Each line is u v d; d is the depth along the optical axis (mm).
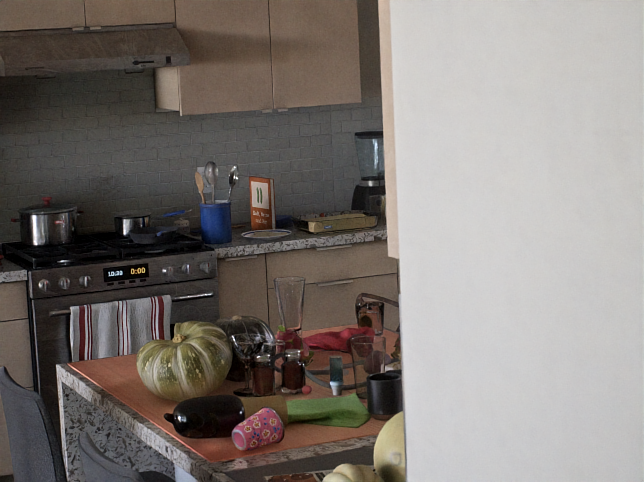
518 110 1940
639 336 1756
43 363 6035
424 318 2224
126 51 6249
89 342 6024
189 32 6487
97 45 6241
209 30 6522
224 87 6579
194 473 3345
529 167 1930
